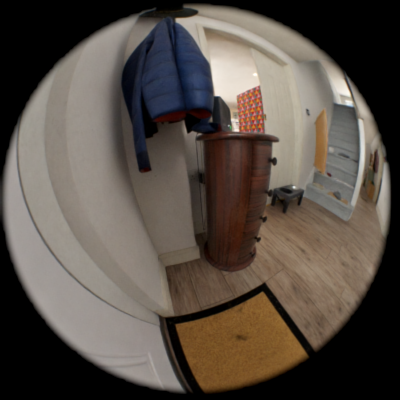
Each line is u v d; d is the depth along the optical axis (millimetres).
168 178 511
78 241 150
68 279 84
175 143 459
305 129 944
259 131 1271
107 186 236
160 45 133
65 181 109
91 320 71
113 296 185
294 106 832
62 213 121
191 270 682
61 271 77
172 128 429
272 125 902
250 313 364
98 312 105
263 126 1169
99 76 109
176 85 218
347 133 680
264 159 387
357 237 367
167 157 473
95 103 143
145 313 289
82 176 138
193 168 784
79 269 123
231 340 248
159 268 580
